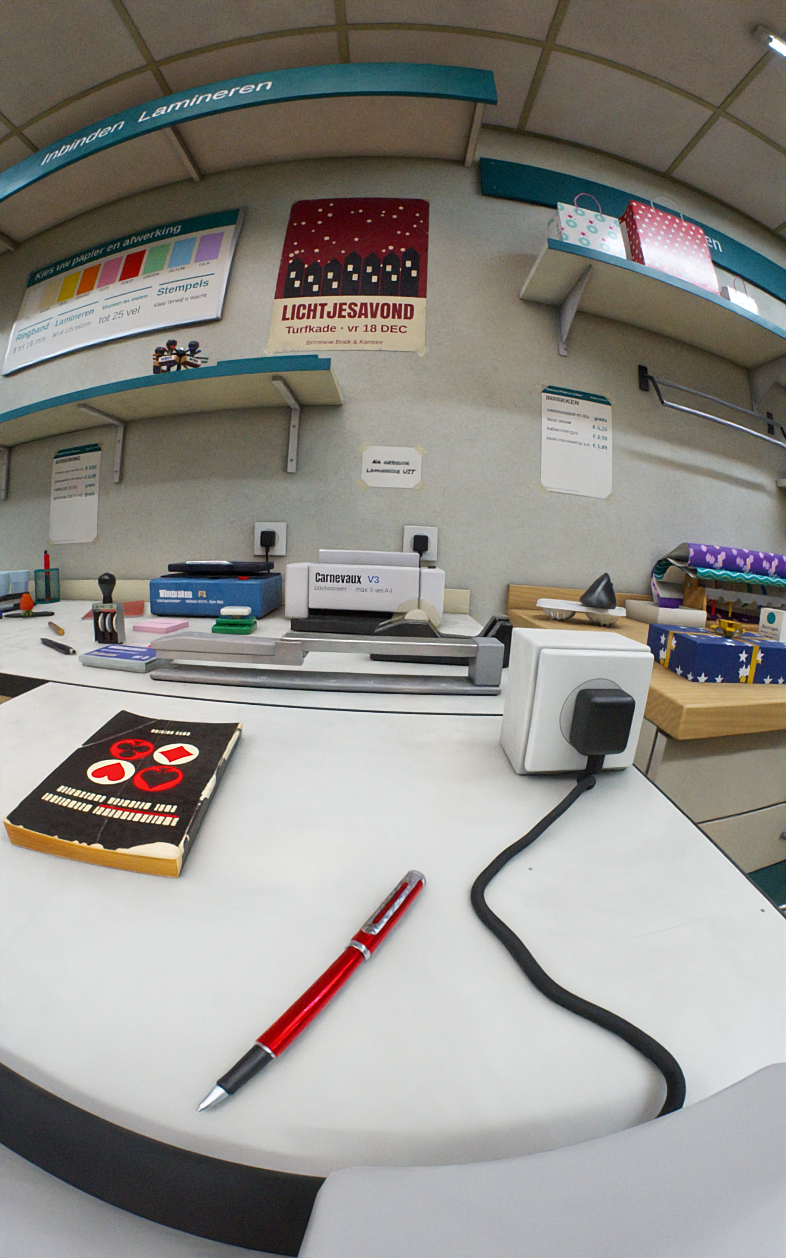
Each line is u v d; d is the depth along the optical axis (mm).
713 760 398
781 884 454
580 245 727
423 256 905
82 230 816
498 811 237
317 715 376
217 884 161
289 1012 97
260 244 886
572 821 223
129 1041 75
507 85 554
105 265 851
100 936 114
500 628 556
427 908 160
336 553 918
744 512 1040
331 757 298
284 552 1050
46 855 147
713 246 835
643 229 692
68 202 702
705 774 401
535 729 262
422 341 959
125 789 204
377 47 426
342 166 824
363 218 874
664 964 113
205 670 453
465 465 1024
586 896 161
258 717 360
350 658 583
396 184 846
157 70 351
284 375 783
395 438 1010
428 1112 68
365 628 741
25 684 391
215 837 195
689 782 402
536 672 266
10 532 1026
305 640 437
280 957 127
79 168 563
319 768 281
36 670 415
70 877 140
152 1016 88
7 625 653
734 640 460
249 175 818
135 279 873
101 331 904
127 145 552
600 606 809
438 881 177
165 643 430
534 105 624
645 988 104
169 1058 74
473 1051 90
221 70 437
